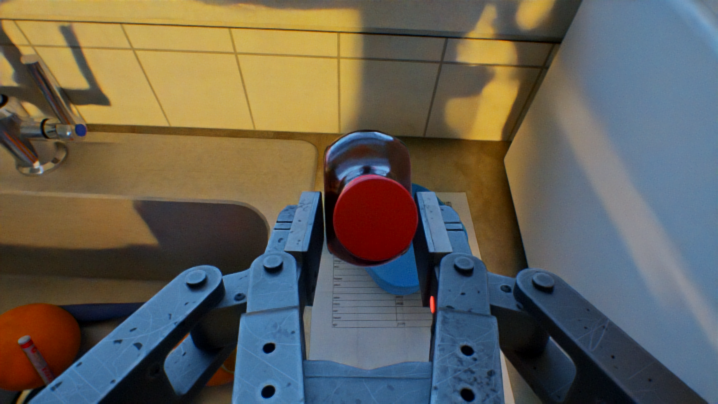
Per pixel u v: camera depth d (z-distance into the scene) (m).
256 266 0.099
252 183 0.426
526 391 0.309
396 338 0.331
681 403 0.066
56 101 0.361
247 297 0.090
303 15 0.349
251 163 0.443
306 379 0.073
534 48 0.379
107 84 0.428
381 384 0.071
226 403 0.465
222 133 0.475
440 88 0.421
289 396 0.063
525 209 0.364
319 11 0.346
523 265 0.378
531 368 0.094
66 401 0.068
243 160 0.446
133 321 0.084
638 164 0.217
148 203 0.416
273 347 0.073
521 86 0.416
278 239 0.117
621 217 0.229
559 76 0.314
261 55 0.394
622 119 0.233
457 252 0.111
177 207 0.420
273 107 0.449
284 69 0.407
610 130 0.244
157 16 0.353
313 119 0.463
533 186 0.350
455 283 0.093
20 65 0.410
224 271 0.529
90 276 0.551
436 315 0.082
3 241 0.484
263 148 0.458
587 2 0.278
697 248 0.175
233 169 0.437
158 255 0.500
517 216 0.381
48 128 0.386
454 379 0.066
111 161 0.438
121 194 0.411
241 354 0.070
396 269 0.365
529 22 0.348
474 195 0.429
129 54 0.397
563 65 0.308
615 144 0.238
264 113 0.457
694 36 0.183
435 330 0.078
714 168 0.169
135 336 0.080
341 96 0.434
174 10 0.348
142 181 0.422
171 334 0.082
